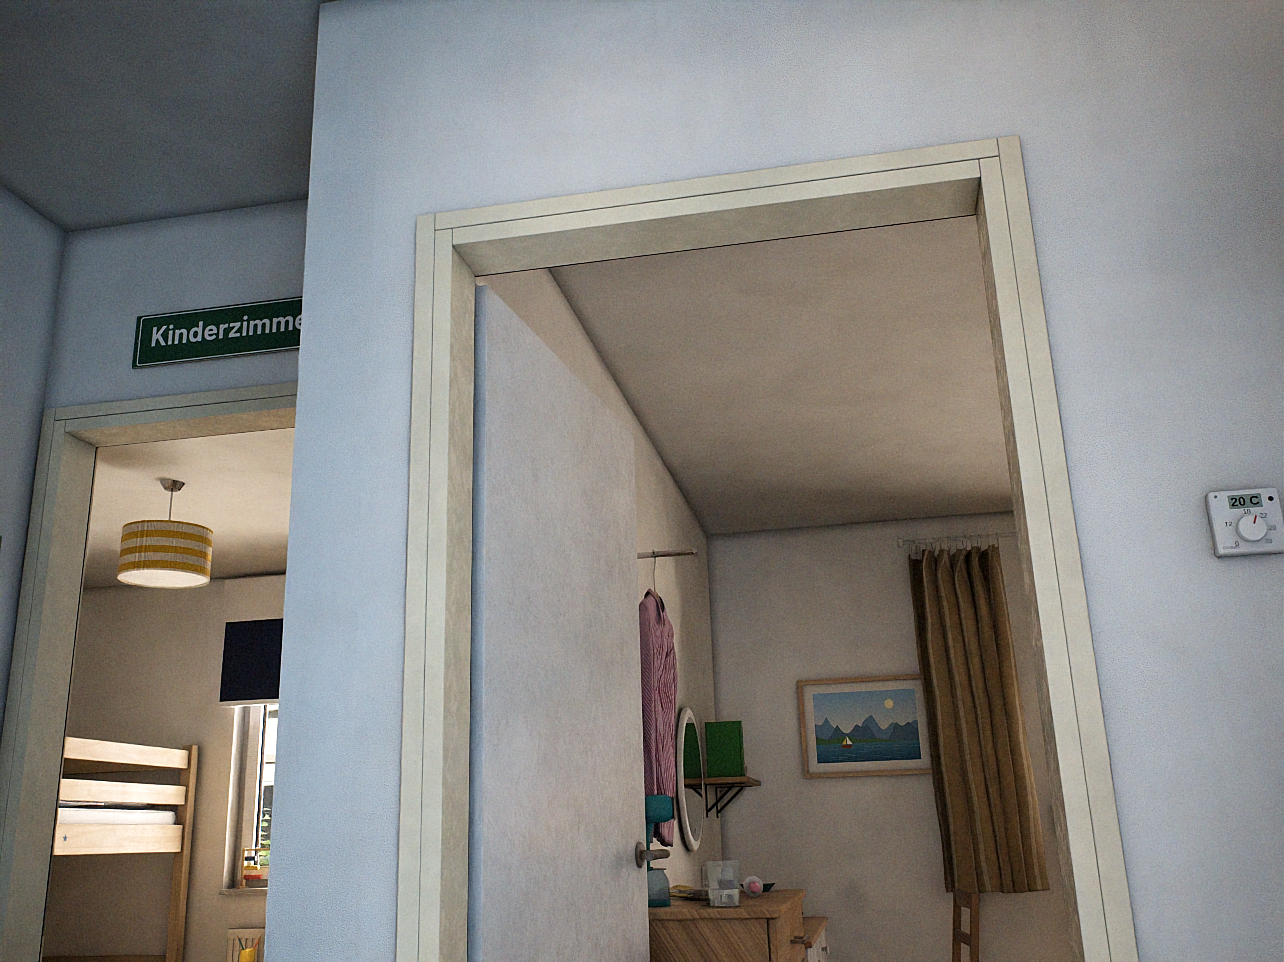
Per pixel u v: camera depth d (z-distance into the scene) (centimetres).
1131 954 139.6
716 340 354.0
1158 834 143.8
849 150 178.7
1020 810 499.2
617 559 256.2
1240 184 164.9
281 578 625.0
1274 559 150.1
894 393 401.5
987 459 476.6
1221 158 166.6
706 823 497.9
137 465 451.0
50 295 273.7
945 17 181.9
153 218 276.1
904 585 556.7
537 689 203.4
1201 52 171.7
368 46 202.8
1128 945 140.0
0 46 216.0
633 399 399.4
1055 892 506.7
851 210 180.2
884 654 549.5
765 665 559.1
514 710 192.8
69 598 260.5
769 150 181.4
